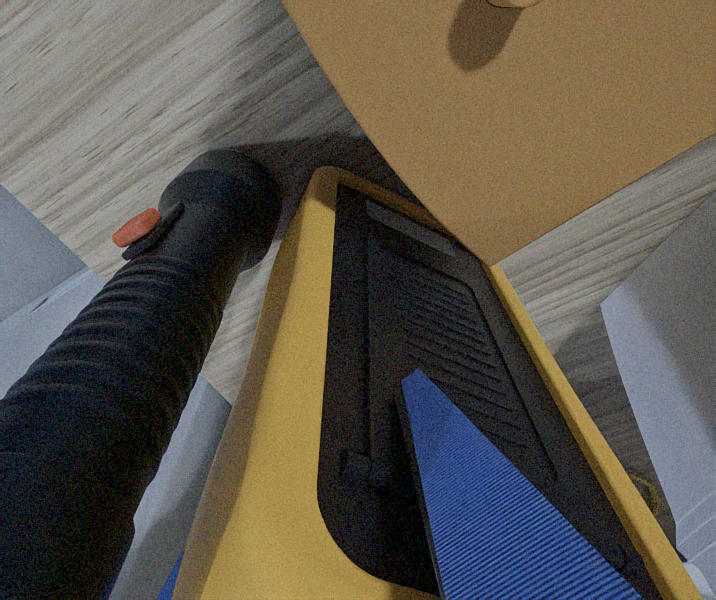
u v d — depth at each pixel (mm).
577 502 72
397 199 157
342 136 154
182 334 86
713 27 77
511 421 81
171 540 192
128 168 160
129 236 105
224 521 53
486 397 83
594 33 77
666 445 133
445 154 87
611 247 177
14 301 1125
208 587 51
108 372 70
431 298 108
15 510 51
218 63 143
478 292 124
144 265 97
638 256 180
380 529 54
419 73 80
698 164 162
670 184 165
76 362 70
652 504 257
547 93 82
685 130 86
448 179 89
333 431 62
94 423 64
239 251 126
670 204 169
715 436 121
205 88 147
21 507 52
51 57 143
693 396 133
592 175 89
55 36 140
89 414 64
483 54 78
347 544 50
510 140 86
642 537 73
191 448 223
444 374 84
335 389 69
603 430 229
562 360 206
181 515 201
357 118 83
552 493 70
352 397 69
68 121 152
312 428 57
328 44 77
